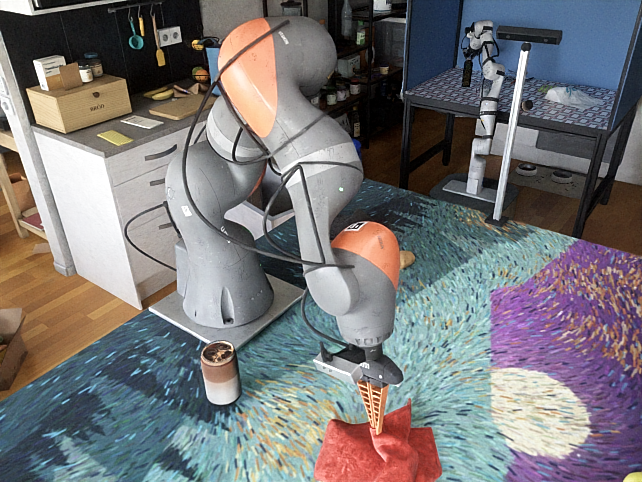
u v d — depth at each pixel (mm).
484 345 1340
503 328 1391
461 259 1657
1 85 2671
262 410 1184
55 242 3142
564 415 1158
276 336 1383
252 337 1375
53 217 3048
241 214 2744
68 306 2995
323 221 893
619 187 4051
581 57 3567
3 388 2482
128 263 2795
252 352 1336
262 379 1260
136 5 2994
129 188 2655
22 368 2605
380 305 925
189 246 1331
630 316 1421
